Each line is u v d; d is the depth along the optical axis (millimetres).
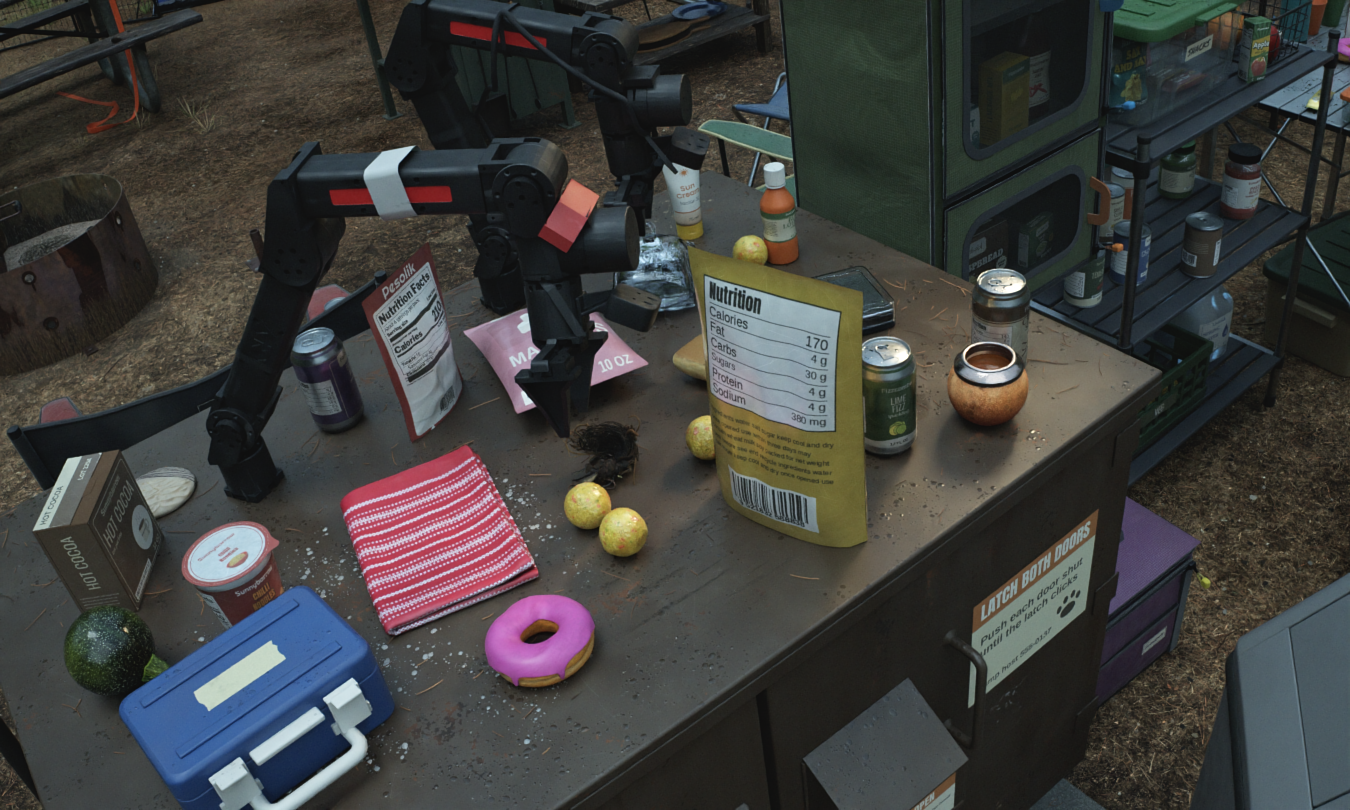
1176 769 2022
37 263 3543
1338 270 2817
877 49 1608
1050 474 1264
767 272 1053
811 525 1162
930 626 1277
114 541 1197
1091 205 1932
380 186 1079
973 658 1288
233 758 952
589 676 1083
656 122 1399
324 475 1378
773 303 1057
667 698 1051
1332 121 2363
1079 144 1837
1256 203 2442
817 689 1185
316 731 1008
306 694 986
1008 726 1542
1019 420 1298
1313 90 2501
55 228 4218
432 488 1313
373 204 1094
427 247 1381
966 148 1654
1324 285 2771
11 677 1167
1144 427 2458
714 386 1149
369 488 1308
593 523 1221
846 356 1038
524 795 985
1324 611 1305
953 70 1566
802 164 1876
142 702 992
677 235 1737
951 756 1267
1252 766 1262
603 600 1159
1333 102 2443
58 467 1718
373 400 1492
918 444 1287
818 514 1147
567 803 978
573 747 1020
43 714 1120
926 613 1259
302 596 1081
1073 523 1396
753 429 1139
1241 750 1312
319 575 1239
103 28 5824
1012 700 1512
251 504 1352
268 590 1128
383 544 1247
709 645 1095
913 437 1268
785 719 1171
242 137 5136
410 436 1403
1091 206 1934
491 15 1356
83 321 3726
